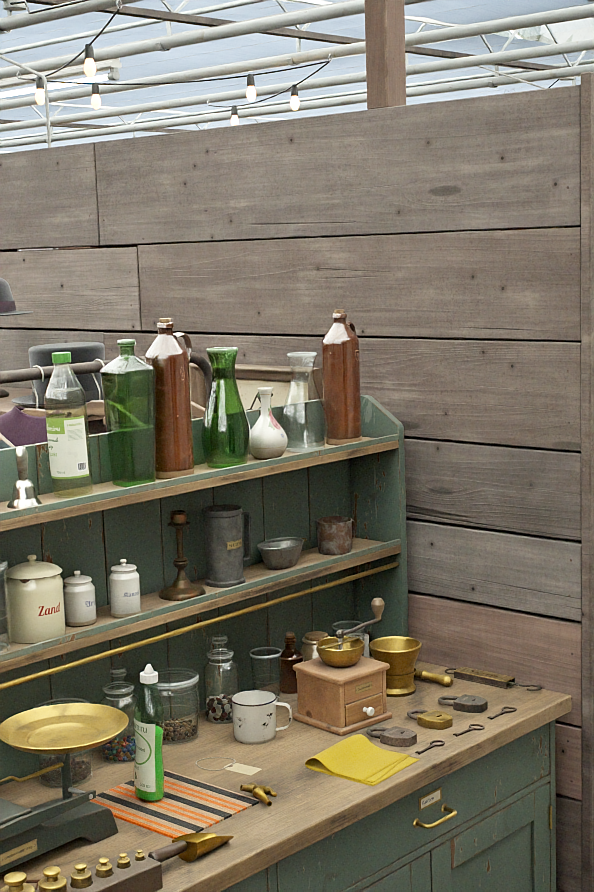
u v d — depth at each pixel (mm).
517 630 2879
